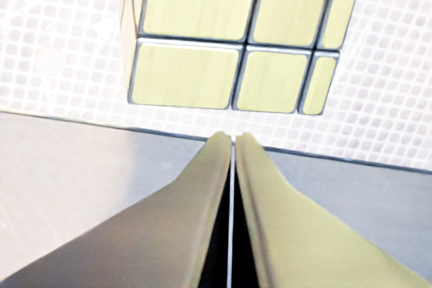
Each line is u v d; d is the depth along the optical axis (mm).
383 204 374
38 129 343
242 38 265
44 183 329
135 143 353
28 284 95
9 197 321
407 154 387
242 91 276
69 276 98
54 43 330
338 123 371
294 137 372
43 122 346
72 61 336
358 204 370
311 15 263
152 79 269
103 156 345
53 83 340
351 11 265
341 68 355
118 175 342
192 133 364
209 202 123
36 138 340
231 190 354
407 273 102
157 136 359
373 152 383
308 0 260
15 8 320
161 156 353
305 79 278
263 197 124
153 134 359
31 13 322
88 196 332
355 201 370
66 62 336
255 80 274
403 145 383
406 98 369
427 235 371
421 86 366
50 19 324
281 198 124
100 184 337
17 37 326
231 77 272
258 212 119
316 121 369
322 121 370
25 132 340
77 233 321
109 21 328
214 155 142
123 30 282
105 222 113
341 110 368
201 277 103
